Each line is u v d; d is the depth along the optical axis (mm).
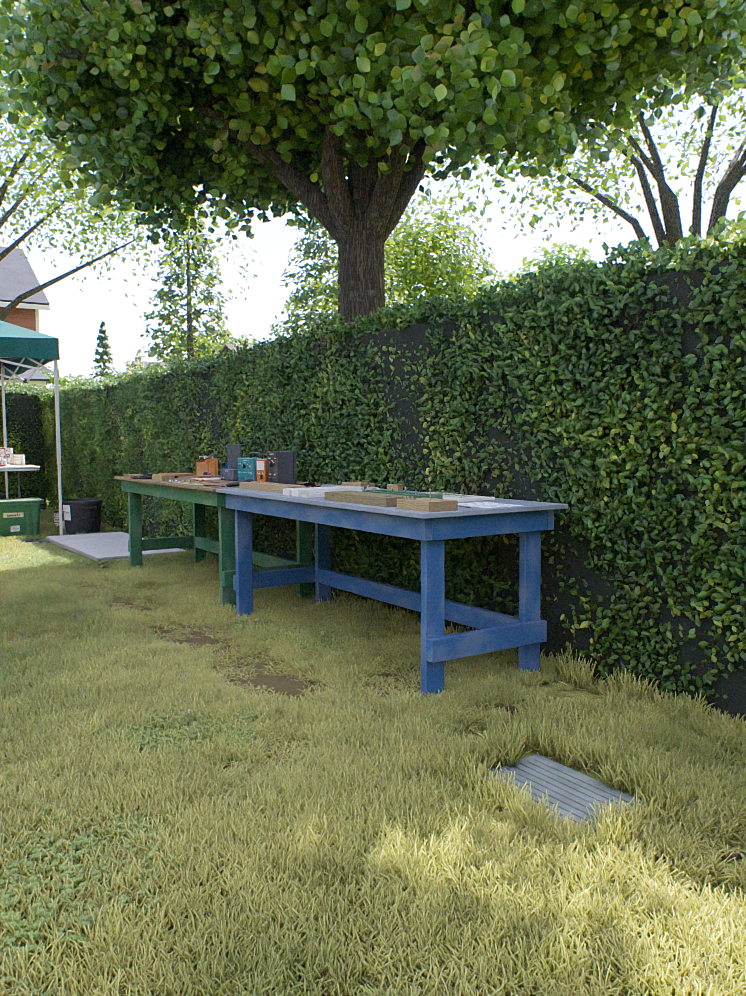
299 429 5485
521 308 3681
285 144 5796
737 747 2669
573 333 3423
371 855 1954
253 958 1569
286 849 1965
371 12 4480
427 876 1835
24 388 11621
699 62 5617
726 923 1678
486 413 3980
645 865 1883
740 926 1672
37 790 2345
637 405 3166
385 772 2432
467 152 4594
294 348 5518
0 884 1853
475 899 1774
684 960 1557
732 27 5017
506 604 3925
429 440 4346
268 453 5067
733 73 5961
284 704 3026
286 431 5626
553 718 2927
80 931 1676
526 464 3772
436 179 7273
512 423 3826
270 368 5696
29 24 5401
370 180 6016
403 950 1648
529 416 3685
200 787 2327
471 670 3478
